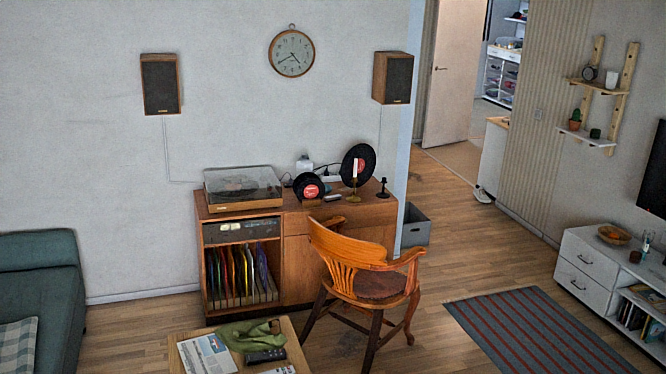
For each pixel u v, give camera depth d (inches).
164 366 110.32
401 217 149.40
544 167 167.91
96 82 110.38
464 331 125.49
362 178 131.38
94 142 114.86
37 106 108.39
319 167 134.77
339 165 136.66
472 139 271.17
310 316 115.78
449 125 257.36
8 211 114.40
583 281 133.60
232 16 114.21
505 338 123.29
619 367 115.04
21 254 112.31
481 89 358.28
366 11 123.39
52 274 111.08
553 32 158.75
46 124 110.28
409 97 125.82
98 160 116.60
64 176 115.51
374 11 124.01
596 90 144.77
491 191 198.98
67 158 114.28
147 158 119.98
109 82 111.21
